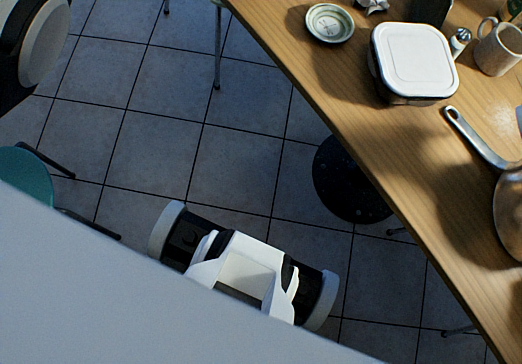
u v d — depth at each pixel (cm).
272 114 148.5
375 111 69.2
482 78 73.9
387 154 67.3
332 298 113.9
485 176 68.3
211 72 150.7
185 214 116.8
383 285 136.1
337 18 72.6
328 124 69.3
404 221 65.7
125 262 6.8
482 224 65.8
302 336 6.9
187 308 6.5
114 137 140.9
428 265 139.4
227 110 147.3
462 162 68.5
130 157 139.5
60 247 6.5
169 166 140.0
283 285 70.1
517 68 75.8
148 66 149.2
